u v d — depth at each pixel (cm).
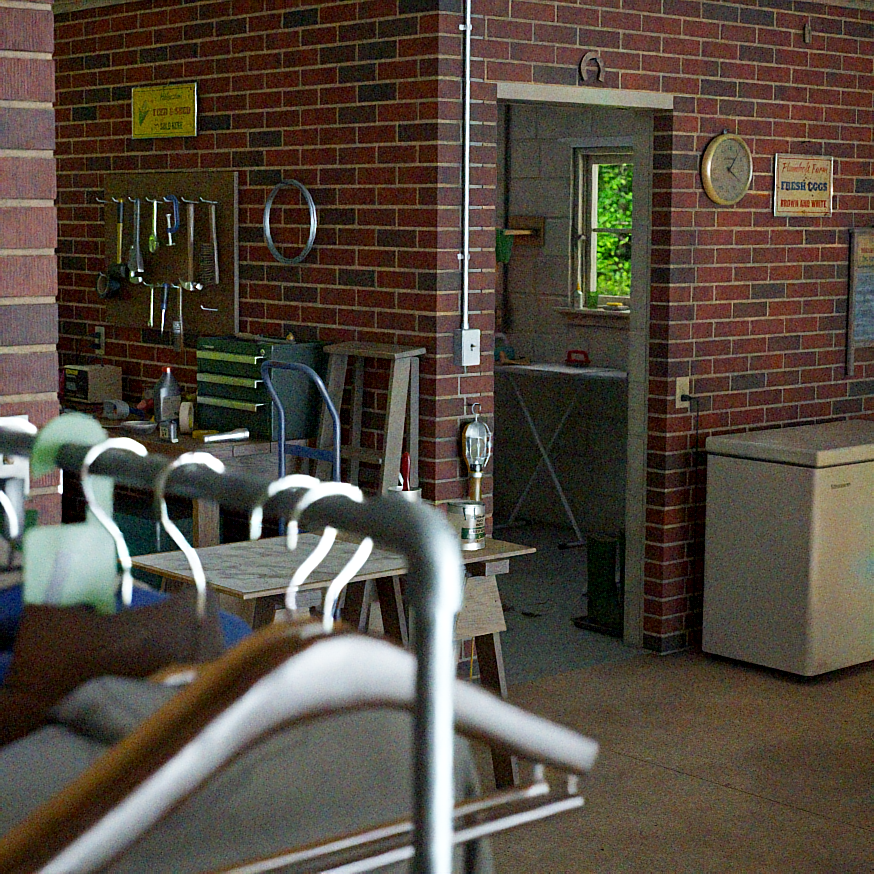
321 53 635.8
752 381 709.9
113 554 126.2
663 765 553.2
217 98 685.8
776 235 710.9
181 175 704.4
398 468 602.5
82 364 751.1
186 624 123.0
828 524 641.3
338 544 515.3
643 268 682.6
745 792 528.0
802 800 520.4
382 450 600.0
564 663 677.6
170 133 708.4
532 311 967.8
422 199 600.8
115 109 741.4
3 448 128.8
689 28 666.8
